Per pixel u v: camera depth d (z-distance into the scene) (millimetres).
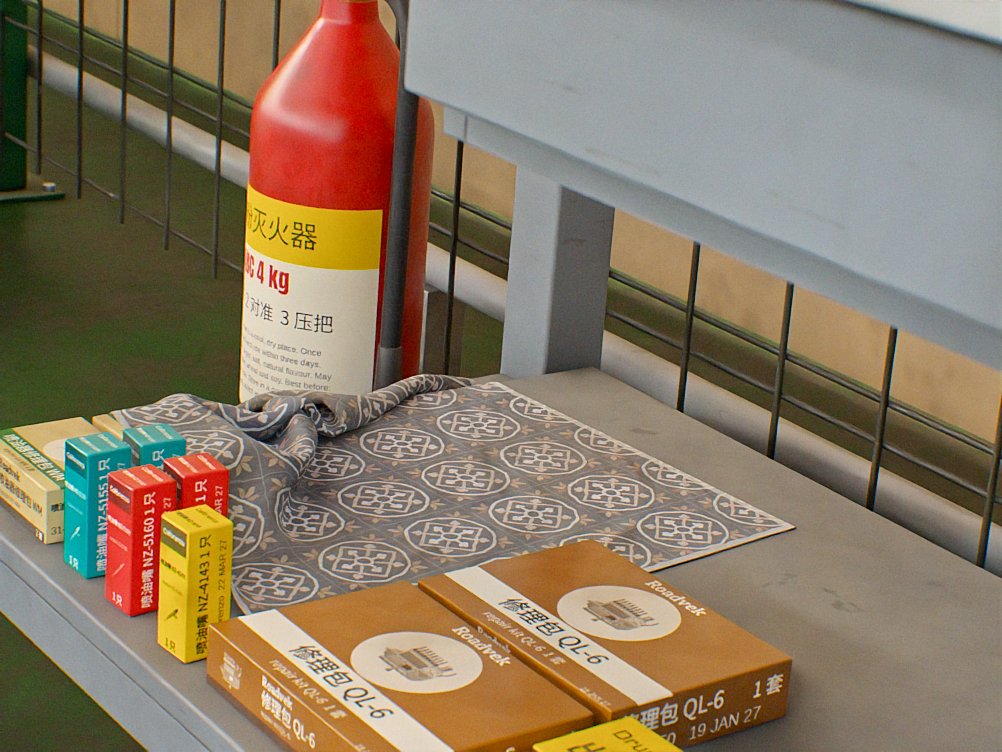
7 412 1944
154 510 1155
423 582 1158
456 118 857
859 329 2133
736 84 698
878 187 655
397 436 1424
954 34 623
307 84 1647
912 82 639
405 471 1372
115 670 1150
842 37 658
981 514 1893
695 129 716
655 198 769
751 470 1418
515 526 1308
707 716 1085
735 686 1090
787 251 719
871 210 658
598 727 1012
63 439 1298
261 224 1685
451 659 1080
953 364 2042
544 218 1532
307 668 1061
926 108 636
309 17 2846
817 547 1315
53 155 2719
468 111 815
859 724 1118
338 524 1292
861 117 657
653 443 1449
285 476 1292
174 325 2183
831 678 1162
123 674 1143
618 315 1673
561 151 774
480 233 2547
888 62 645
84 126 2856
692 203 723
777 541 1319
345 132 1638
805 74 673
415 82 840
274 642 1083
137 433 1213
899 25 640
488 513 1323
